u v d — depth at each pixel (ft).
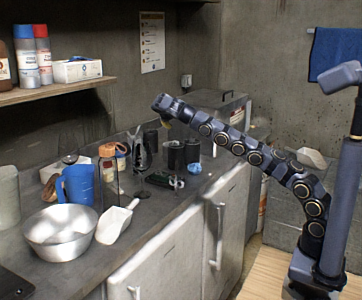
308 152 7.892
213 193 4.820
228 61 8.928
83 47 4.949
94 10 4.995
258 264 3.914
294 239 7.742
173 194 4.376
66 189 3.934
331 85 2.338
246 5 8.269
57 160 4.863
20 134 4.326
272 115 8.742
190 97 5.990
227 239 5.745
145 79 6.394
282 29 8.005
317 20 7.570
